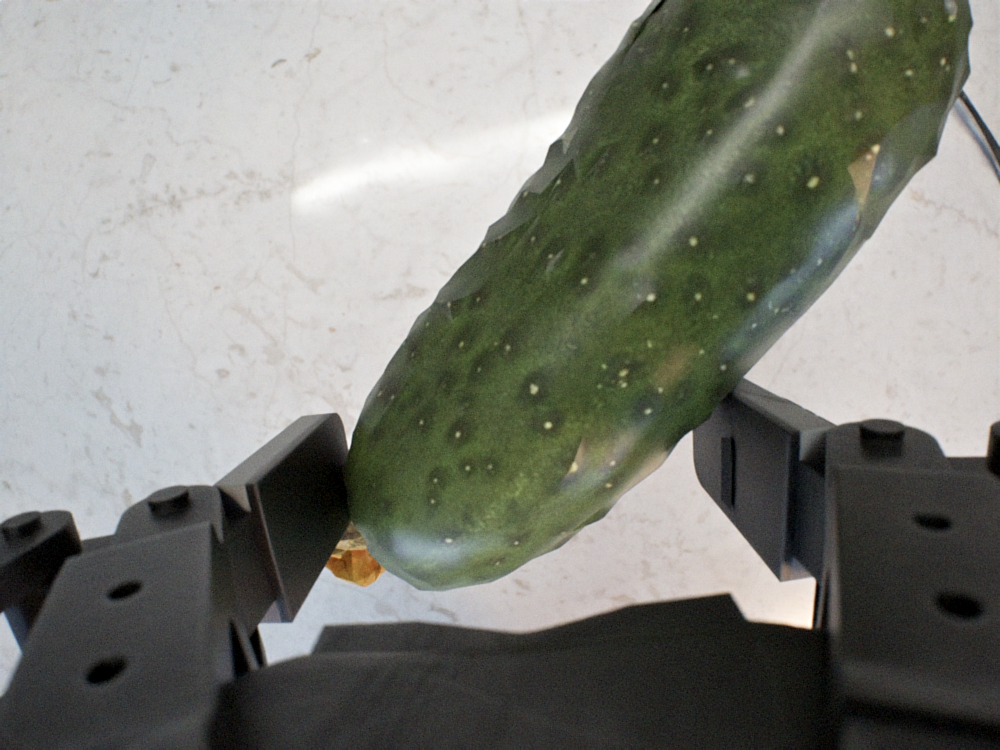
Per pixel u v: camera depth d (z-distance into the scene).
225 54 0.237
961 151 0.221
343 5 0.232
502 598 0.256
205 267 0.248
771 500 0.069
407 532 0.081
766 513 0.070
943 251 0.227
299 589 0.075
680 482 0.246
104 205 0.248
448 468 0.076
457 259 0.241
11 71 0.243
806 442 0.063
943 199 0.225
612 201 0.067
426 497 0.078
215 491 0.063
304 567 0.078
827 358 0.236
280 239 0.245
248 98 0.239
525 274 0.074
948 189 0.224
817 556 0.060
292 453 0.079
